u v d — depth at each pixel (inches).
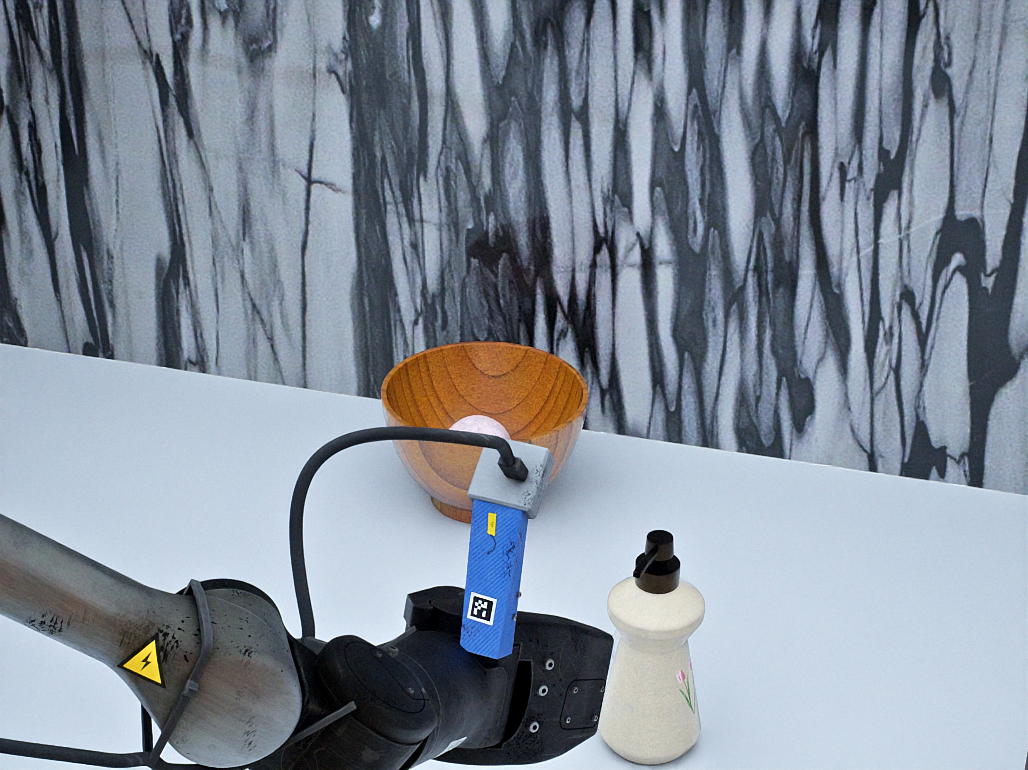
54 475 72.92
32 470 73.18
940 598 67.47
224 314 77.65
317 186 74.10
